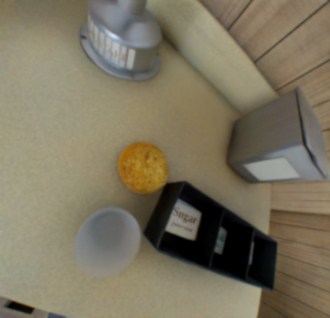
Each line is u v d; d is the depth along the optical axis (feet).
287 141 0.568
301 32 0.604
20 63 0.448
